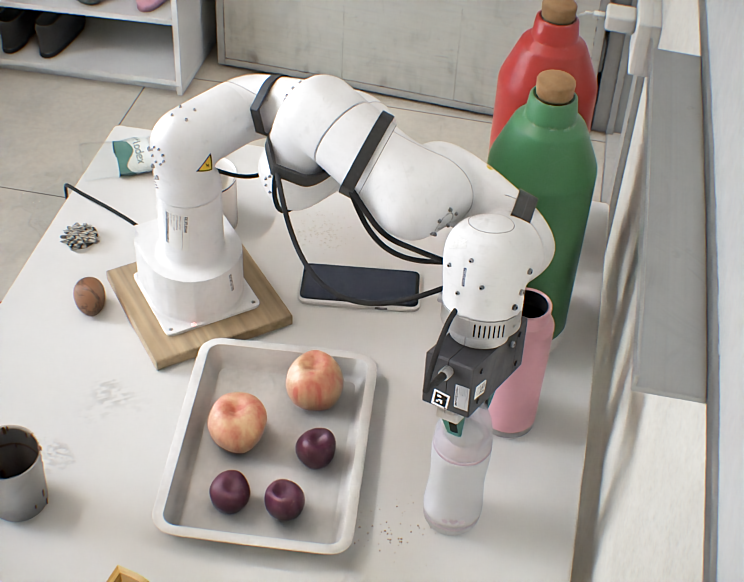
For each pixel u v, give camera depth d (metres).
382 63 3.149
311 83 1.113
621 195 1.827
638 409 1.121
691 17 1.208
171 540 1.244
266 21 3.159
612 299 1.664
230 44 3.244
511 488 1.319
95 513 1.265
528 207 1.101
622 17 1.582
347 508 1.252
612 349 1.523
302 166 1.163
